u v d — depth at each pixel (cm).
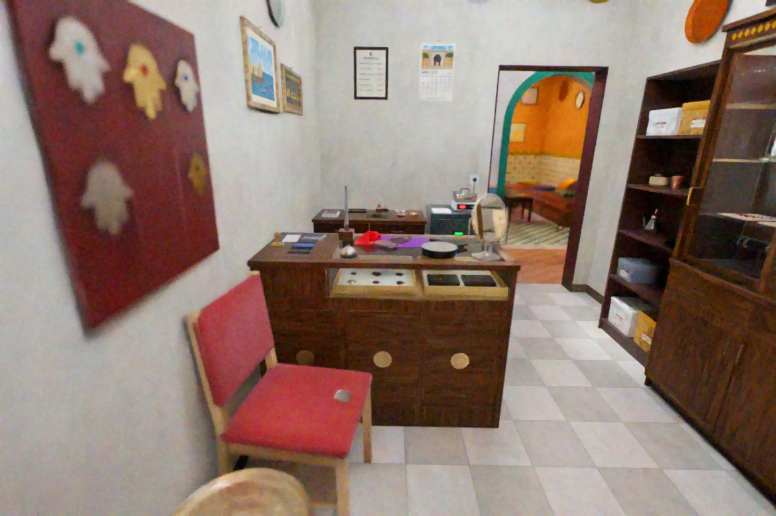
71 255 74.3
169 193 106.0
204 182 123.7
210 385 123.6
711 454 182.1
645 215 276.9
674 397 207.0
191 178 117.5
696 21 244.8
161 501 108.6
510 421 201.6
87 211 77.4
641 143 262.2
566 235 608.7
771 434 154.1
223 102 144.1
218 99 139.9
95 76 77.6
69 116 72.7
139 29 92.4
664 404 216.6
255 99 175.5
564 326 306.8
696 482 166.9
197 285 126.9
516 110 890.2
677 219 257.1
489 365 185.1
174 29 107.1
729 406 173.7
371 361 185.0
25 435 67.4
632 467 174.1
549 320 316.8
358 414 138.6
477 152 339.3
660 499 158.6
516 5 305.7
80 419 79.4
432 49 314.9
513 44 313.9
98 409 84.3
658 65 279.8
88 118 77.3
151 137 97.7
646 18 294.0
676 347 205.7
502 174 501.3
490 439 189.2
